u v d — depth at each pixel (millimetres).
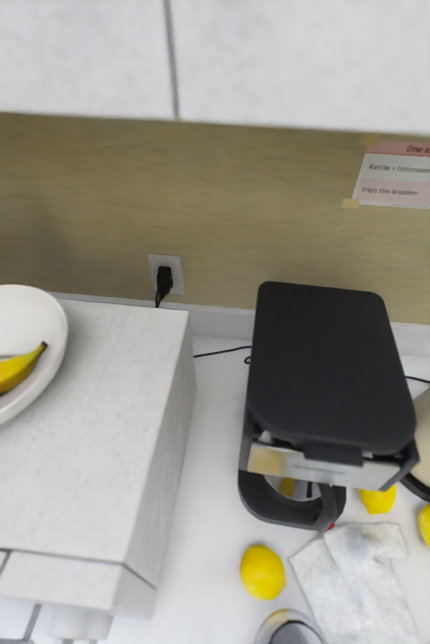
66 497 349
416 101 192
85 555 316
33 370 437
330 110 200
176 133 523
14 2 180
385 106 195
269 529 550
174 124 514
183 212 622
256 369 394
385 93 191
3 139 559
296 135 507
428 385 753
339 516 533
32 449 383
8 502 345
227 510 569
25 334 471
